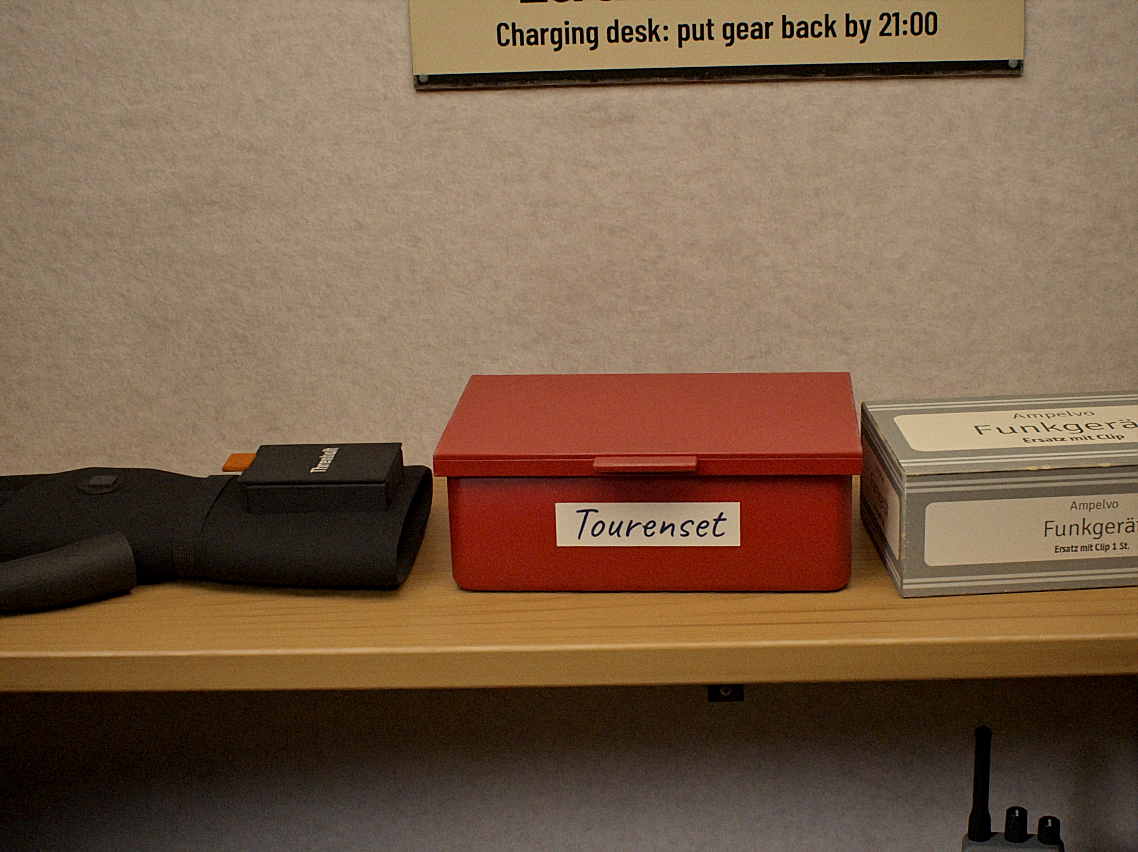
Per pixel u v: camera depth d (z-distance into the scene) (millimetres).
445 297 1159
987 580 977
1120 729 1226
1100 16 1096
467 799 1257
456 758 1248
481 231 1146
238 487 1063
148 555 1016
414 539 1060
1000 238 1136
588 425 1013
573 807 1256
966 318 1151
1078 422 1024
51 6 1116
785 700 1228
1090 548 974
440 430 1183
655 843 1262
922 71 1106
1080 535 972
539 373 1171
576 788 1252
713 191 1134
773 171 1130
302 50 1118
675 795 1251
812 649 936
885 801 1247
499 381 1094
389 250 1152
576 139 1128
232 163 1139
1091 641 930
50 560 991
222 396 1182
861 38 1102
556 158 1132
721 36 1104
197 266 1159
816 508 974
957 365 1160
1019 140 1119
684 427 1004
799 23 1100
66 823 1273
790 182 1131
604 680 944
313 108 1128
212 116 1132
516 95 1122
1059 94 1110
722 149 1127
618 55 1110
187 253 1156
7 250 1160
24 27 1120
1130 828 1247
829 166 1128
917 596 979
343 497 1019
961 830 1251
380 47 1116
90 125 1136
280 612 990
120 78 1127
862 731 1233
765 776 1244
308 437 1188
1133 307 1145
